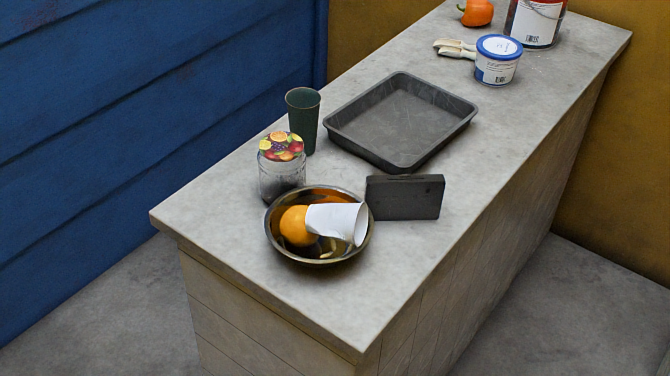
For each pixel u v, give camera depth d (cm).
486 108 156.9
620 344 210.5
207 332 150.6
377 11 241.5
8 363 197.9
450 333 175.0
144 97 203.4
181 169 234.9
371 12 243.5
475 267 164.2
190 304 147.7
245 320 134.1
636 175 212.7
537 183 183.9
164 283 222.5
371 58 172.0
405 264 119.5
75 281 215.2
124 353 201.8
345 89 160.9
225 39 222.5
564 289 226.5
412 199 123.9
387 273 117.8
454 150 144.6
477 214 130.0
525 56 175.5
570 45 180.6
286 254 111.8
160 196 231.8
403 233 125.3
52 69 170.8
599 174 221.0
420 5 228.5
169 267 227.8
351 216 109.4
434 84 163.9
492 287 197.8
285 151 121.4
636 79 195.5
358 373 119.5
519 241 201.7
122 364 198.9
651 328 215.6
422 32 183.2
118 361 199.7
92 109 187.5
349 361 116.2
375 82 163.7
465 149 145.0
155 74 201.7
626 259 233.1
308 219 112.8
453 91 161.9
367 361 121.0
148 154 216.0
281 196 122.4
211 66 222.6
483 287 185.4
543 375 201.1
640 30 187.1
